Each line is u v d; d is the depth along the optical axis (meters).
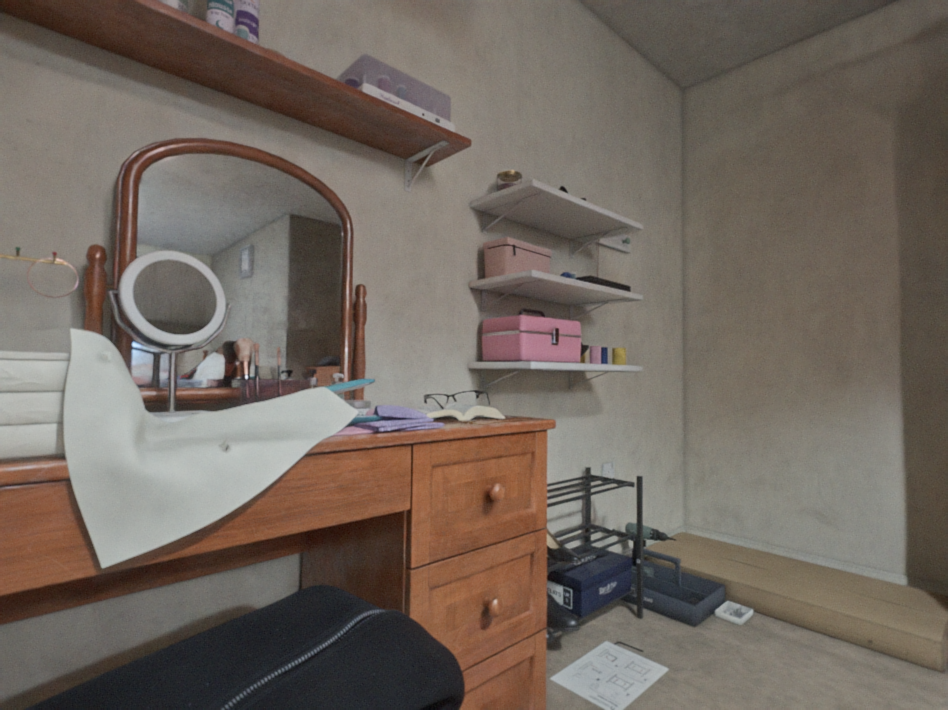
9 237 0.881
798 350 2.264
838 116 2.187
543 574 1.132
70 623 0.926
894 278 2.028
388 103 1.186
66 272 0.932
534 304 1.837
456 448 0.965
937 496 1.912
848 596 1.793
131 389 0.631
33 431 0.564
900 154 2.029
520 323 1.474
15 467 0.534
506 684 1.049
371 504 0.836
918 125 1.992
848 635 1.649
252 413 0.800
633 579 2.045
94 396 0.591
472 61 1.651
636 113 2.370
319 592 0.766
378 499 0.845
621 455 2.216
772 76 2.384
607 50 2.209
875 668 1.505
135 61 1.014
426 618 0.908
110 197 0.980
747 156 2.452
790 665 1.514
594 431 2.080
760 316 2.383
